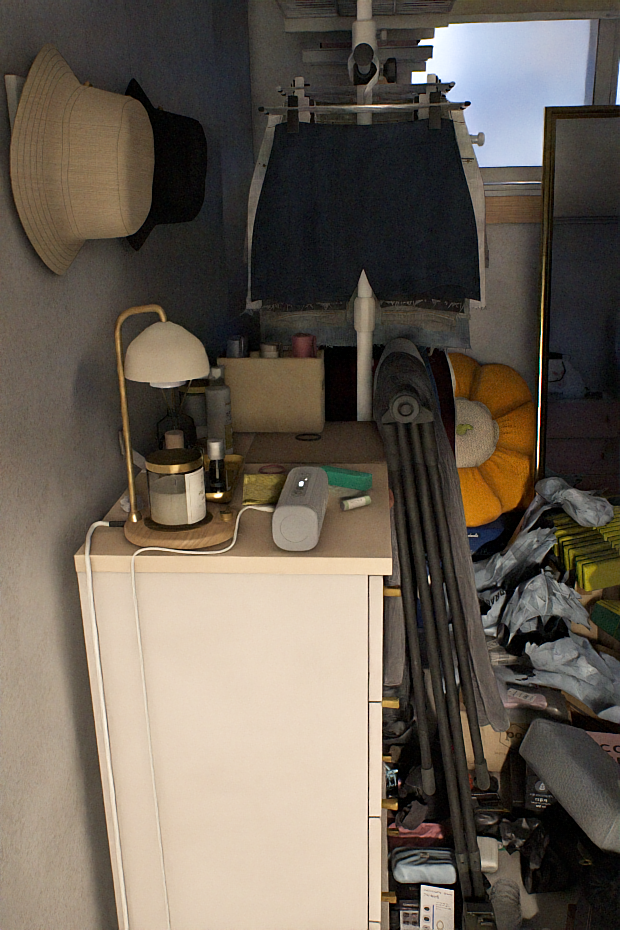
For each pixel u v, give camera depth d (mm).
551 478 2747
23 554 1077
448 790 1762
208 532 1195
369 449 1593
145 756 1276
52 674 1176
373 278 1547
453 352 3345
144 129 1126
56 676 1191
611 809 1775
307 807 1286
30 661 1100
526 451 3077
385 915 1610
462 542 1550
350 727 1236
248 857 1323
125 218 1100
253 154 3161
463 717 2351
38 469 1125
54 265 1123
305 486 1213
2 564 1016
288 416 1699
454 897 1923
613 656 2494
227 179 2593
